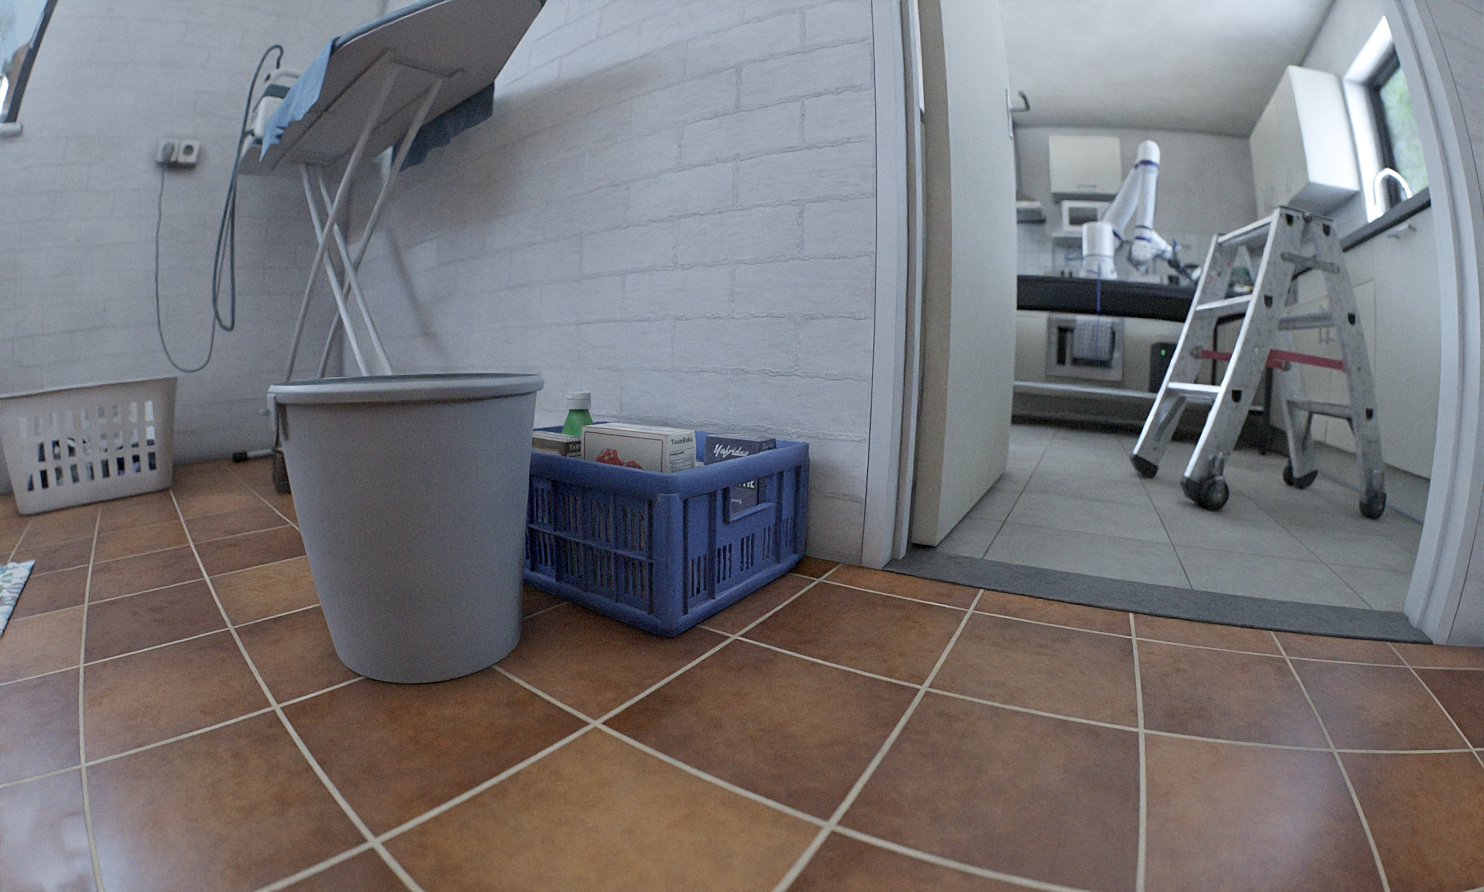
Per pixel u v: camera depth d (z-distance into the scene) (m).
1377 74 1.316
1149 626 0.577
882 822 0.324
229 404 1.389
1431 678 0.304
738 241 0.860
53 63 0.543
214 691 0.356
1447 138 0.284
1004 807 0.326
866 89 0.721
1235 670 0.447
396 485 0.404
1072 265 4.398
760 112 0.812
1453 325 0.357
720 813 0.335
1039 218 4.376
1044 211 4.459
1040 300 3.435
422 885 0.238
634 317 0.984
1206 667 0.465
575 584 0.647
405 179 1.404
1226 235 1.299
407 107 1.076
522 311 1.145
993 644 0.569
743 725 0.437
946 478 0.891
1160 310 3.087
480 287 1.221
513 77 1.115
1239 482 1.473
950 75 0.789
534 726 0.414
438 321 1.334
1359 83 1.498
